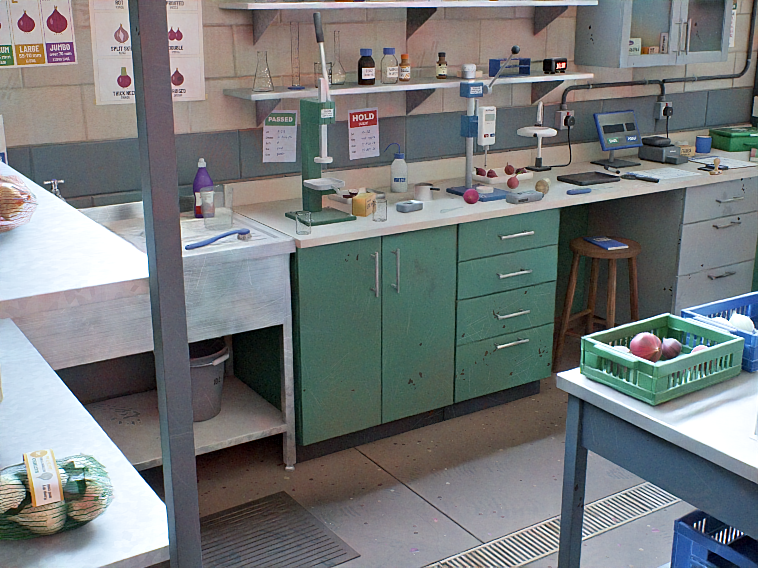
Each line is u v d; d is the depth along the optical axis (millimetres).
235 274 3205
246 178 3828
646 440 2058
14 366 2008
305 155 3545
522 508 3298
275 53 3758
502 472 3546
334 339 3483
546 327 4067
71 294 1191
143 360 3773
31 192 1489
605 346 2116
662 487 2040
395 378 3685
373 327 3566
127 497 1484
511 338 3970
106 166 3503
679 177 4363
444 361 3800
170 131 1171
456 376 3855
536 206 3828
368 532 3154
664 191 4445
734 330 2215
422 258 3612
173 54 3532
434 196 3969
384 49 3840
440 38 4162
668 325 2323
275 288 3302
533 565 2969
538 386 4231
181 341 1250
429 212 3679
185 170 3674
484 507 3305
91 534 1383
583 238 4381
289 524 3186
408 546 3073
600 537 3121
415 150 4236
